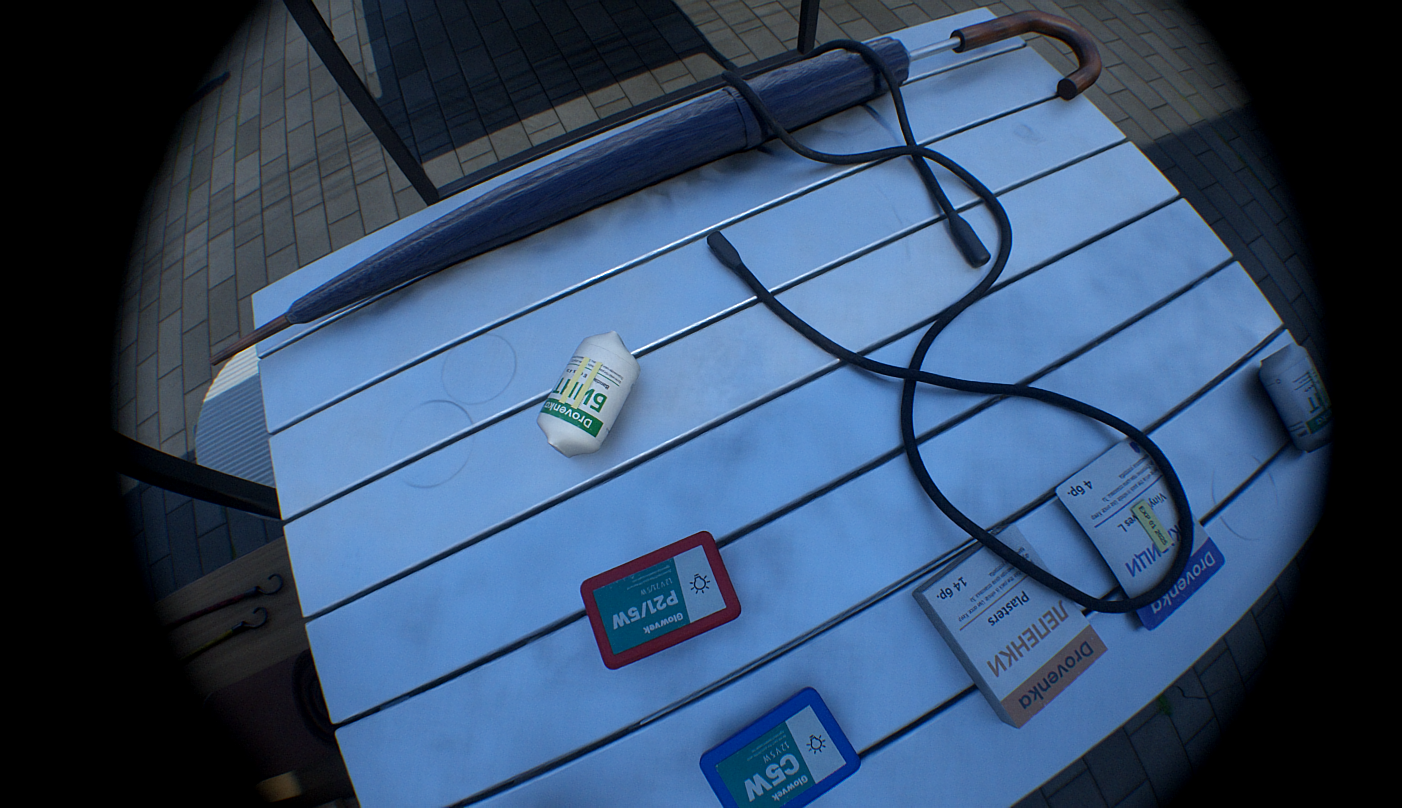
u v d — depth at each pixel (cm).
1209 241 41.5
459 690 31.4
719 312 40.2
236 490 58.2
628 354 34.9
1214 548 31.7
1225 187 130.4
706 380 38.2
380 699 31.1
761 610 32.7
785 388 38.1
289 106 153.9
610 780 29.4
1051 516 34.0
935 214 42.8
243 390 80.2
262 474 74.9
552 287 41.5
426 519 35.3
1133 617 31.4
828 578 33.2
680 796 29.0
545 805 28.9
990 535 31.0
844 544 33.9
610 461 36.3
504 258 42.6
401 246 39.4
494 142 141.3
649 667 31.7
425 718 30.7
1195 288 39.9
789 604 32.7
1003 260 40.1
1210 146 136.0
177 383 118.7
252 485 61.4
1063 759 28.7
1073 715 29.6
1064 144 45.5
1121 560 31.6
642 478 35.8
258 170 143.8
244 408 78.9
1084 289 40.0
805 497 35.3
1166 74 147.4
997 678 28.7
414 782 29.4
